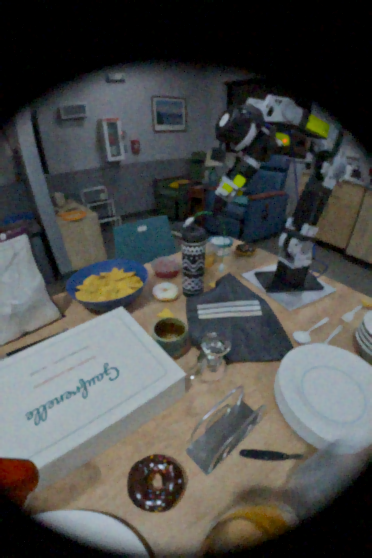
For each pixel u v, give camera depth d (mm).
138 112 3109
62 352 451
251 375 473
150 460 325
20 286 522
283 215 2836
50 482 312
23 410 348
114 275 732
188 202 3304
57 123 2613
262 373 476
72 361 432
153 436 382
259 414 404
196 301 630
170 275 798
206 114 3645
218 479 322
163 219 1249
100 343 468
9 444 301
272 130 397
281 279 713
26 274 523
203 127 3830
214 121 3587
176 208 3856
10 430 319
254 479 318
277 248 2736
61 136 2735
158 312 657
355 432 314
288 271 678
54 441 309
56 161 2873
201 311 633
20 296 529
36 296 559
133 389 379
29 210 2581
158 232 1264
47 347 464
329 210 2444
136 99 2980
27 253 510
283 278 702
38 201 1768
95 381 394
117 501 302
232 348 530
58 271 2456
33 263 533
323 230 2604
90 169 3192
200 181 3395
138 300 710
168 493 287
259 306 633
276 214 2731
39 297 568
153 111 3197
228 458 347
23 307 543
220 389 451
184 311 656
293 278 689
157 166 3765
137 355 438
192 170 3864
